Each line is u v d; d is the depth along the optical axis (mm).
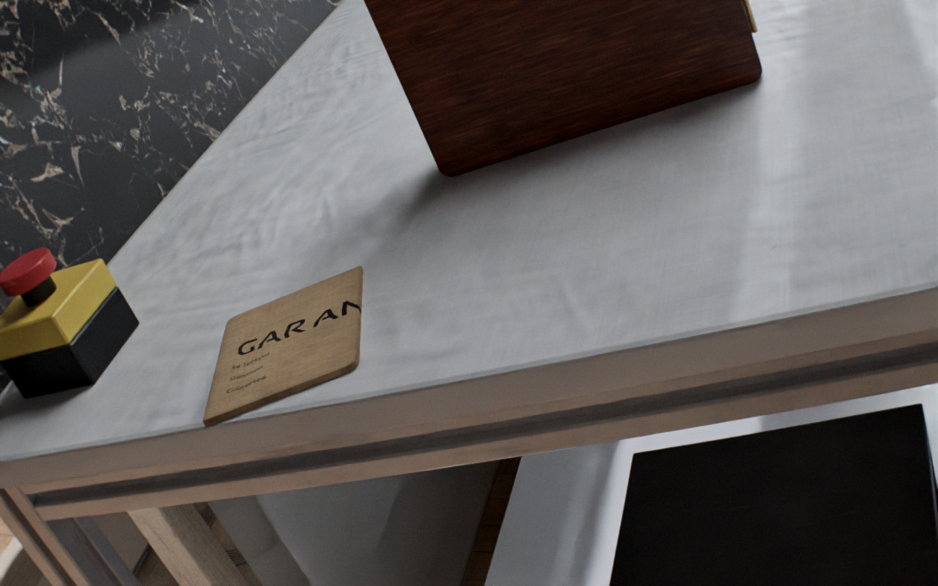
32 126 827
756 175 597
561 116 722
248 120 1068
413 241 692
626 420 545
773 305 493
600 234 609
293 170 891
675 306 523
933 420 1223
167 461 621
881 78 637
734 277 524
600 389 526
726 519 936
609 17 685
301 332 638
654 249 574
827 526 883
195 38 1055
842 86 648
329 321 636
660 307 527
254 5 1166
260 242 789
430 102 726
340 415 571
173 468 639
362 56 1101
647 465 1035
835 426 977
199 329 706
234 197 893
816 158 588
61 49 873
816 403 516
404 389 553
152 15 996
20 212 800
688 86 703
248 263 766
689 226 580
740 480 969
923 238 490
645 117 716
